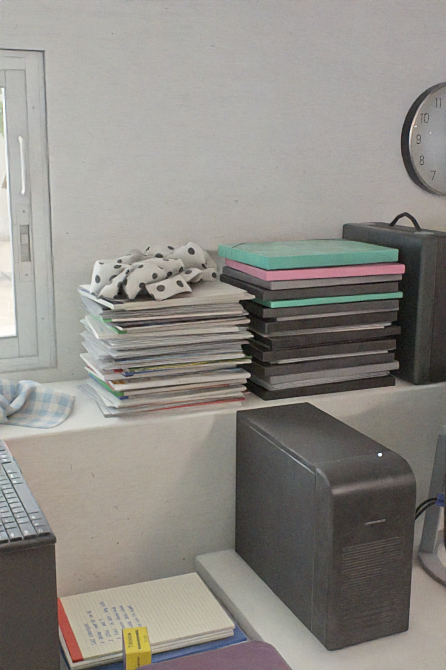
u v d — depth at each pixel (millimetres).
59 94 1891
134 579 1810
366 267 1877
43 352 2012
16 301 1968
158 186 2023
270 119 2098
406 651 1488
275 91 2088
